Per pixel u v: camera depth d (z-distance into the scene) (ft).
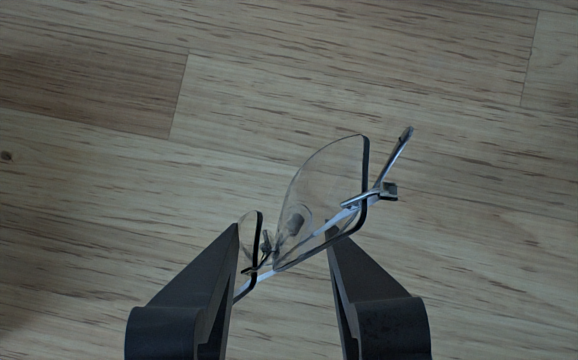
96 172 1.406
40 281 1.394
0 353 1.388
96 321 1.372
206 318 0.933
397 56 1.359
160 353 0.879
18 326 1.390
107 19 1.439
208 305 0.942
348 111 1.358
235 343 1.335
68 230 1.399
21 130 1.435
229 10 1.410
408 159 1.334
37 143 1.427
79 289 1.383
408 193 1.327
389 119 1.347
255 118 1.379
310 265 1.334
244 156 1.373
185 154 1.388
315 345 1.317
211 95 1.395
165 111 1.403
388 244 1.321
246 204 1.362
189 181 1.381
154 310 0.898
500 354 1.276
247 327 1.336
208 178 1.377
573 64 1.317
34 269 1.399
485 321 1.285
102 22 1.440
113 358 1.360
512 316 1.280
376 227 1.327
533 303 1.279
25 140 1.431
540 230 1.291
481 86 1.333
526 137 1.312
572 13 1.328
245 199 1.363
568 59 1.319
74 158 1.414
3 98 1.447
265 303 1.336
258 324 1.334
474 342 1.283
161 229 1.377
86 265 1.387
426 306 1.300
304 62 1.379
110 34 1.435
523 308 1.280
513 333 1.277
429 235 1.314
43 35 1.452
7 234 1.413
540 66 1.324
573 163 1.297
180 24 1.419
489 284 1.291
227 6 1.411
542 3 1.336
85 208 1.400
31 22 1.458
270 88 1.382
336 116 1.360
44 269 1.396
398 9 1.369
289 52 1.385
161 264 1.369
